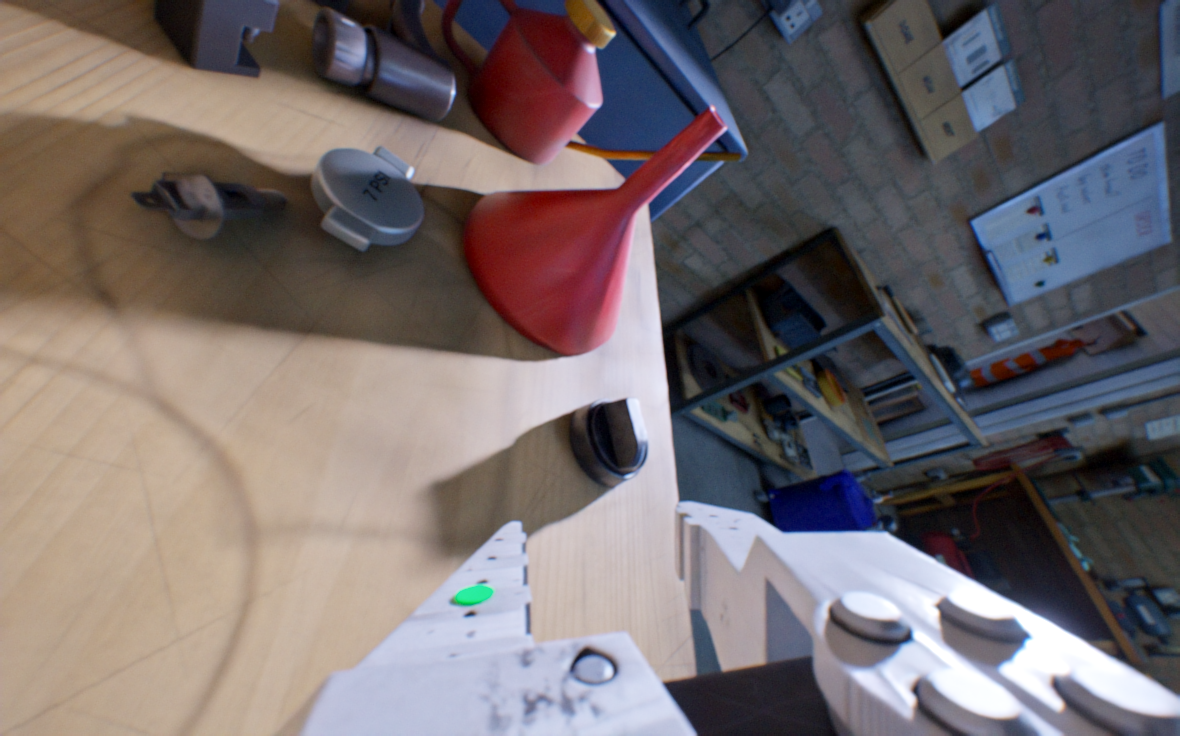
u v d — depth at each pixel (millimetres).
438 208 243
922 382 1510
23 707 90
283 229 175
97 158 142
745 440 1914
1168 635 2283
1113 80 1143
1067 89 1163
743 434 1927
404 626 55
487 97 305
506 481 194
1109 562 2726
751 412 2098
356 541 144
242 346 146
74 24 155
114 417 118
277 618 122
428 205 239
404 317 196
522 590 65
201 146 167
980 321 1878
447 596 63
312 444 148
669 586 235
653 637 212
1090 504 2887
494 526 180
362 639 133
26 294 117
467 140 293
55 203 129
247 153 179
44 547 100
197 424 129
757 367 1512
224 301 149
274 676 117
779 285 1754
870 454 1968
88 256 129
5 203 122
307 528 136
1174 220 1461
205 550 118
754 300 1692
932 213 1471
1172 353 2227
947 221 1496
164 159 156
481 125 314
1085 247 1543
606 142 503
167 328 135
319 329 167
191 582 114
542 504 202
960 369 1692
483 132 312
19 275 117
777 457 2071
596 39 287
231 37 176
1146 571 2609
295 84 213
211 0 161
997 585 2799
